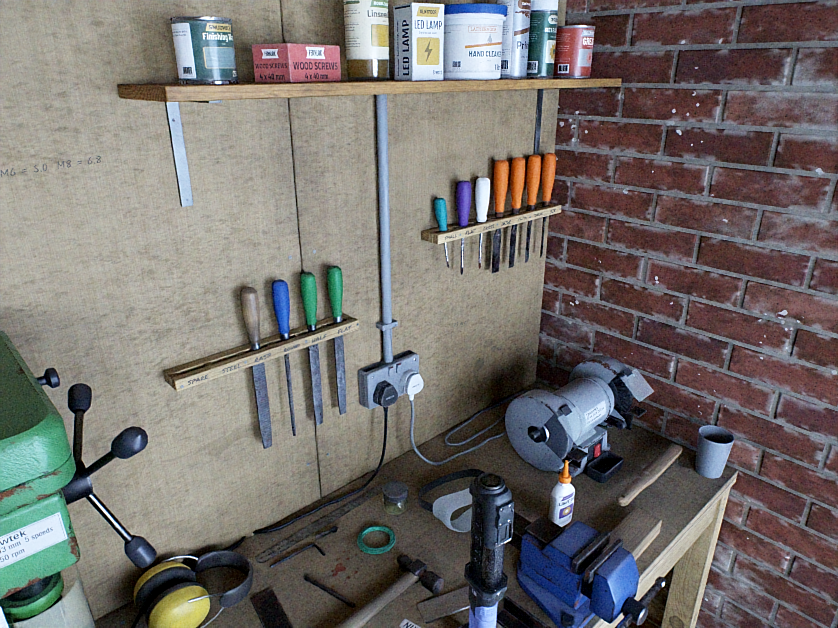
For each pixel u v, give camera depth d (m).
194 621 0.951
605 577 0.910
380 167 1.115
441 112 1.202
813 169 1.103
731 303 1.280
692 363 1.384
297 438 1.186
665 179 1.315
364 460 1.341
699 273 1.315
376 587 1.056
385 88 0.884
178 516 1.048
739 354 1.297
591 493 1.289
